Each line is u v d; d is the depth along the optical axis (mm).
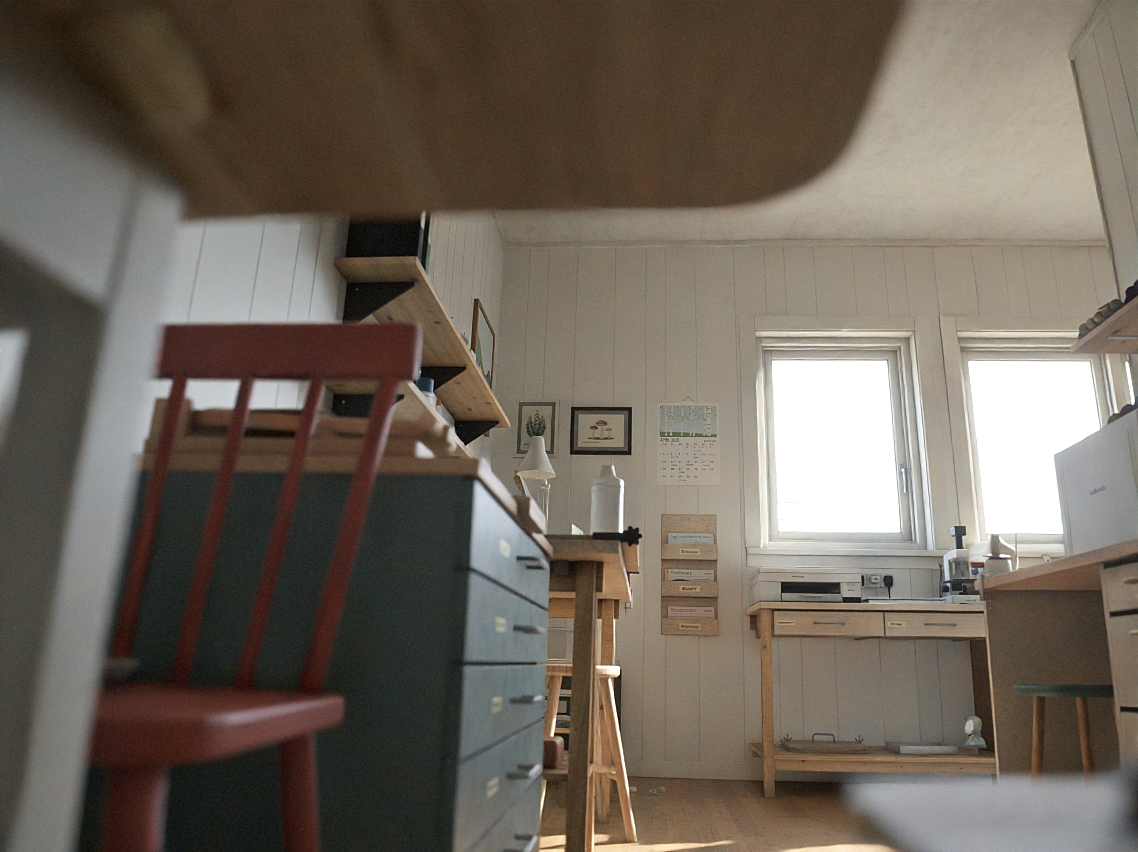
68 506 327
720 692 3646
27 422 338
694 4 285
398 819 855
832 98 330
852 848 2204
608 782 2670
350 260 1984
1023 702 2209
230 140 372
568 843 1597
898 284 4116
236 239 1510
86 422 337
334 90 337
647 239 4269
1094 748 2158
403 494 955
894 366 4130
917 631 3177
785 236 4186
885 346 4139
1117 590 1619
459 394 2938
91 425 340
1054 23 2691
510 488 3992
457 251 3296
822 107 335
